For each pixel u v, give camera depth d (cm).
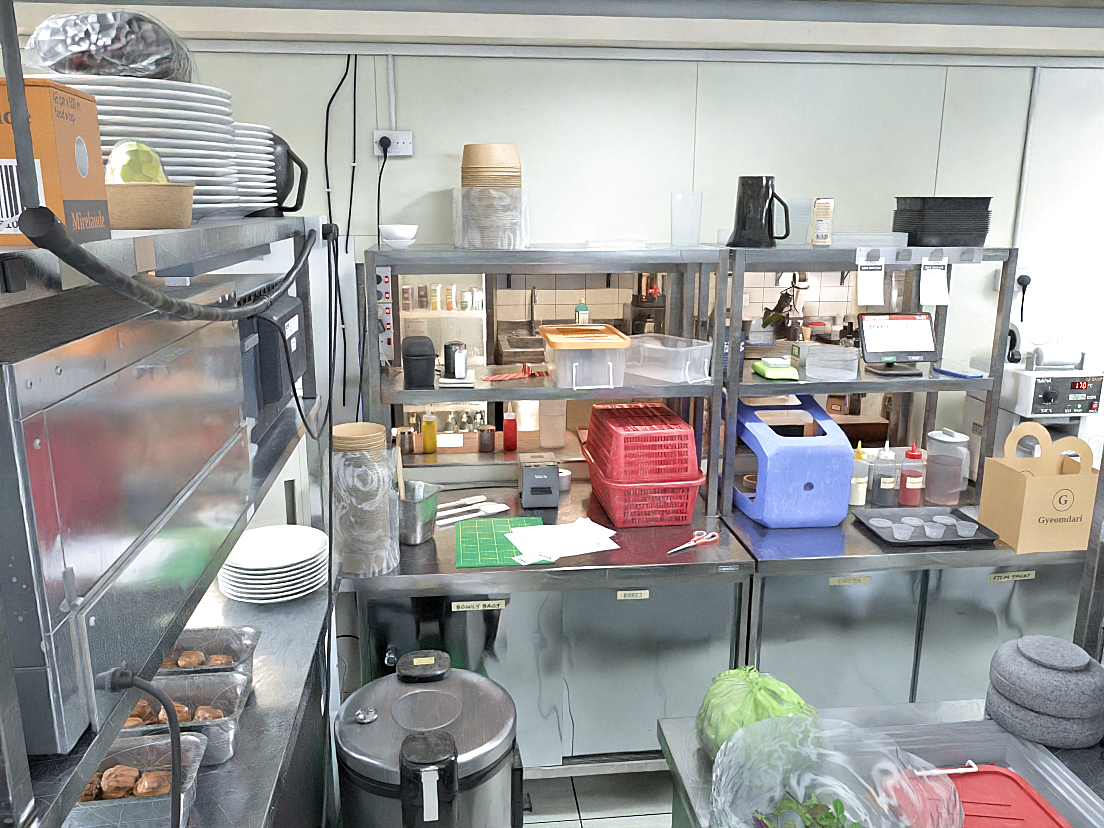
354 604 315.7
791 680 262.4
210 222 151.9
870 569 253.9
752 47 279.6
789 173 296.4
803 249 259.4
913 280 312.3
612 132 287.0
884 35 274.8
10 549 70.9
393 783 180.8
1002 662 157.7
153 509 98.2
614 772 257.5
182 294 117.0
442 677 211.8
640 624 249.7
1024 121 301.0
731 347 264.1
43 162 73.6
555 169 287.8
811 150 295.4
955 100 296.7
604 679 252.5
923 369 289.3
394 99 276.6
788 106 291.2
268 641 187.8
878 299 263.7
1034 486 246.8
